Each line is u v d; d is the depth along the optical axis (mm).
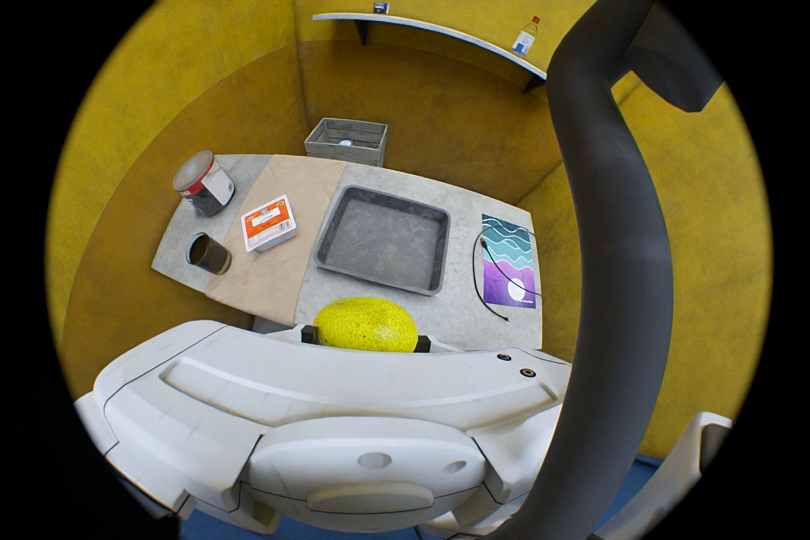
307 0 326
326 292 418
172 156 288
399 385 59
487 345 449
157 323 309
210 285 345
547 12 280
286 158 520
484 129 1107
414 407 51
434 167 1548
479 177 1562
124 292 182
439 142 1293
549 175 1299
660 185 403
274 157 512
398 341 106
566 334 942
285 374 50
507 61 620
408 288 409
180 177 265
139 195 206
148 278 281
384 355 80
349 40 601
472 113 1010
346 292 428
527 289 532
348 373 61
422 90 912
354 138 1260
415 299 455
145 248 263
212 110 367
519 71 653
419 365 75
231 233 403
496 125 1051
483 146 1248
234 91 417
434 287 442
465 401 55
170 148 267
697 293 222
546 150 1109
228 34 205
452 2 376
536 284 548
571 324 926
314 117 1119
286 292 395
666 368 279
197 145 377
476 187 1690
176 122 245
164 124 204
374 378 61
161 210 307
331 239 450
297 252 431
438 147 1339
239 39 262
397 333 107
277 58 519
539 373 67
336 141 1284
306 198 485
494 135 1132
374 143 1308
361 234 479
